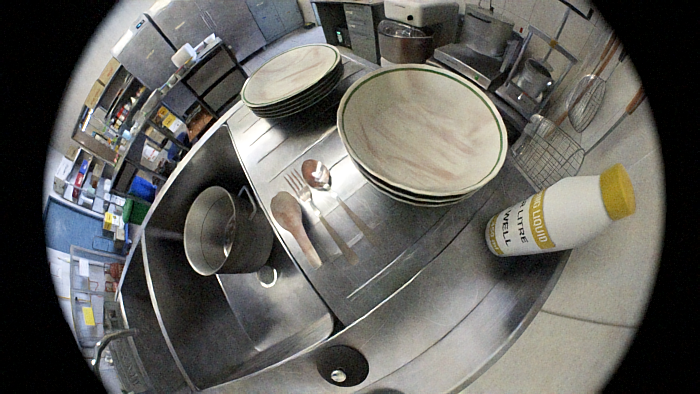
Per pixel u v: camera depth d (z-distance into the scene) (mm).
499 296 169
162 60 1082
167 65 1205
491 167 150
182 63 737
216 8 1079
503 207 228
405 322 207
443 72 188
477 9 541
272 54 2139
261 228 542
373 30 1112
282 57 338
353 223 263
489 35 541
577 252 95
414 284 221
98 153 1058
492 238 196
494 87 789
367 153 212
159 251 389
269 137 343
